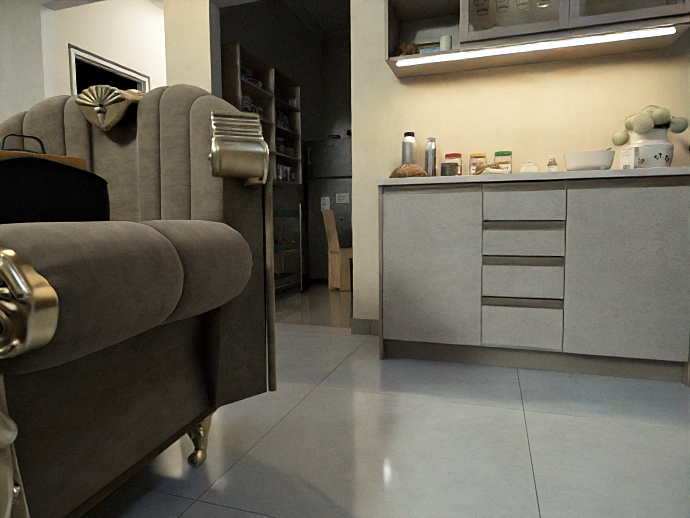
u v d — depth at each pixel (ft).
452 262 6.816
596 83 7.344
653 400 5.561
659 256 5.964
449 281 6.851
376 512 3.487
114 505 3.606
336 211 15.887
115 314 2.251
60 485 2.520
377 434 4.754
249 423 5.042
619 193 6.056
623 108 7.250
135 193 4.521
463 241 6.743
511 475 3.971
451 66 7.723
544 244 6.395
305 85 16.235
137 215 4.527
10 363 1.963
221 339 3.919
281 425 4.985
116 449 2.928
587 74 7.375
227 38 11.484
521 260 6.562
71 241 2.120
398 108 8.383
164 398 3.450
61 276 1.973
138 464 3.188
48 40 11.152
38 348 1.937
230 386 4.002
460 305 6.826
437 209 6.829
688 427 4.840
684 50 6.940
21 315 1.811
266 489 3.800
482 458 4.257
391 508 3.534
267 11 13.468
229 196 3.909
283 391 5.976
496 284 6.639
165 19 9.833
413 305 7.053
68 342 2.045
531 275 6.479
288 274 14.343
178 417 3.544
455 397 5.717
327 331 9.173
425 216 6.894
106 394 2.923
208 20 9.502
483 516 3.428
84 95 4.368
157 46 14.738
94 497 2.804
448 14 7.915
